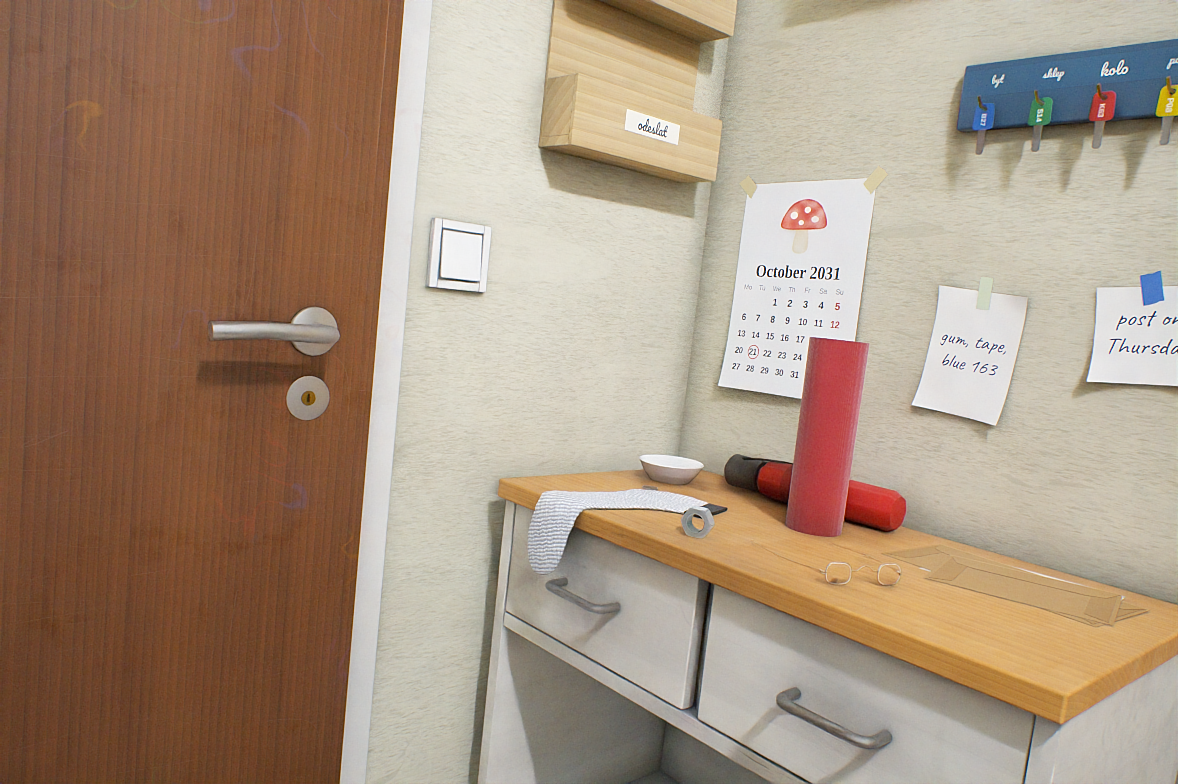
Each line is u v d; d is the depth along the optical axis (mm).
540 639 1071
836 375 974
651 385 1330
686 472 1183
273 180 888
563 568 1040
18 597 795
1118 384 928
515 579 1110
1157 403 901
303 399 942
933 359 1077
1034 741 640
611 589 978
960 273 1056
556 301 1185
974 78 1031
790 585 794
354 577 1015
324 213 927
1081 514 953
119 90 787
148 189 814
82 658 838
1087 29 954
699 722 881
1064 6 972
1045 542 980
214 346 874
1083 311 954
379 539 1048
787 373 1229
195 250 849
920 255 1094
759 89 1282
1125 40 926
